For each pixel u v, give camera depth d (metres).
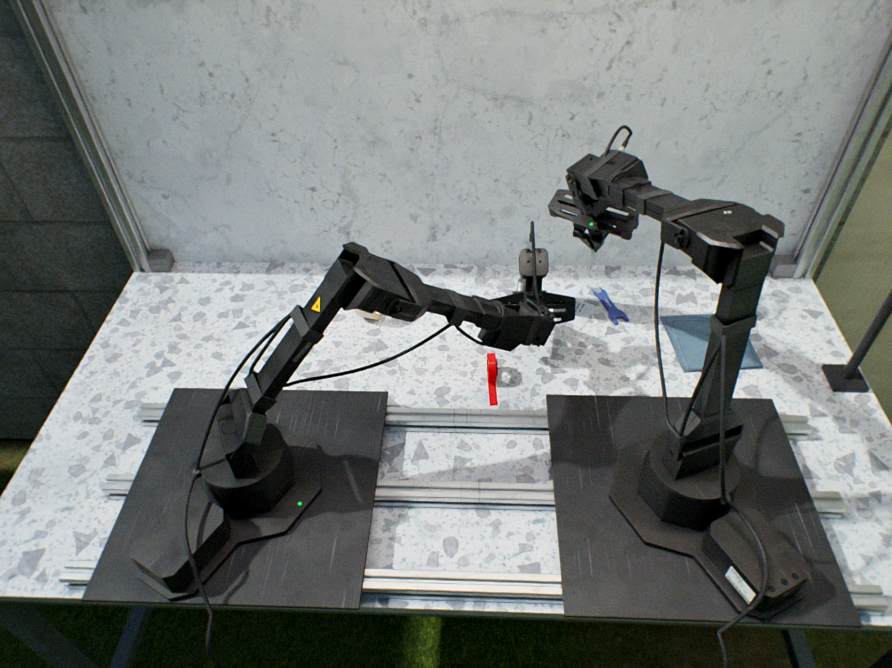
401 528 1.007
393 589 0.910
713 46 1.106
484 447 1.109
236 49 1.143
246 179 1.325
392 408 1.133
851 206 1.367
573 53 1.123
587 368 1.229
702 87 1.155
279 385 0.885
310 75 1.170
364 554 0.939
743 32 1.089
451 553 0.976
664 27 1.088
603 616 0.871
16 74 1.225
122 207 1.338
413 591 0.910
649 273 1.418
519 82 1.162
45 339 1.723
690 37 1.097
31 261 1.539
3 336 1.720
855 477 1.053
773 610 0.863
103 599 0.902
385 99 1.195
